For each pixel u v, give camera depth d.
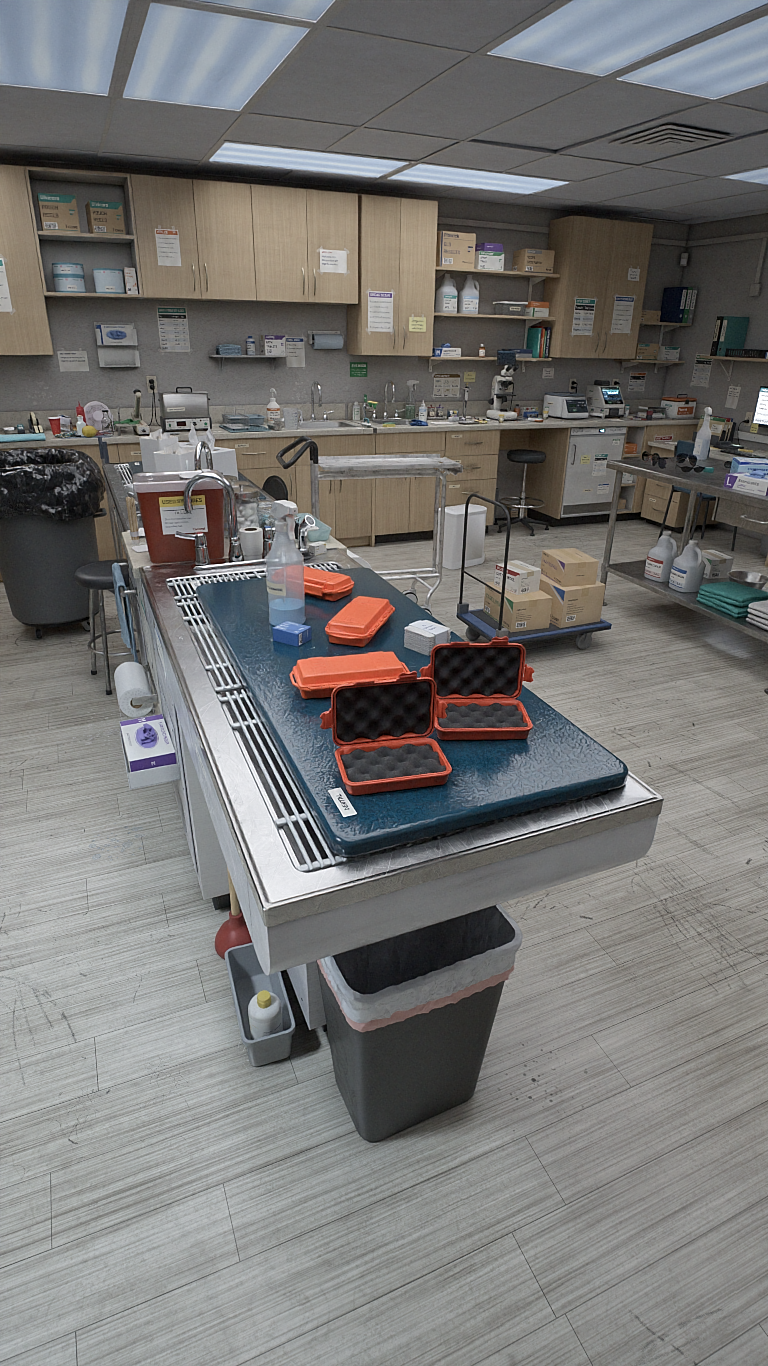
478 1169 1.470
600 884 2.259
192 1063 1.675
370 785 1.037
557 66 2.757
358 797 1.042
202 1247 1.329
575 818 1.054
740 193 4.999
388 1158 1.488
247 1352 1.186
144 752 1.984
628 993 1.881
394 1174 1.459
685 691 3.512
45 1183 1.423
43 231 4.327
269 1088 1.624
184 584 2.030
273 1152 1.494
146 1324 1.217
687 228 6.373
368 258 5.131
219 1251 1.324
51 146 4.087
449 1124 1.556
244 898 1.052
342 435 5.306
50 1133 1.515
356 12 2.328
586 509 6.472
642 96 3.085
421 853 0.977
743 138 3.632
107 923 2.069
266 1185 1.434
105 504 4.856
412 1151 1.502
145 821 2.505
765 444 6.048
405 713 1.131
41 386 4.942
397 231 5.131
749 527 3.448
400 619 1.692
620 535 6.276
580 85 2.966
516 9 2.278
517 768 1.120
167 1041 1.727
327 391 5.732
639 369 6.788
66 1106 1.571
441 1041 1.426
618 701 3.402
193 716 1.305
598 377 6.650
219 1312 1.237
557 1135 1.537
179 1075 1.647
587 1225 1.376
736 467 3.647
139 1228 1.355
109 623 4.181
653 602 4.693
